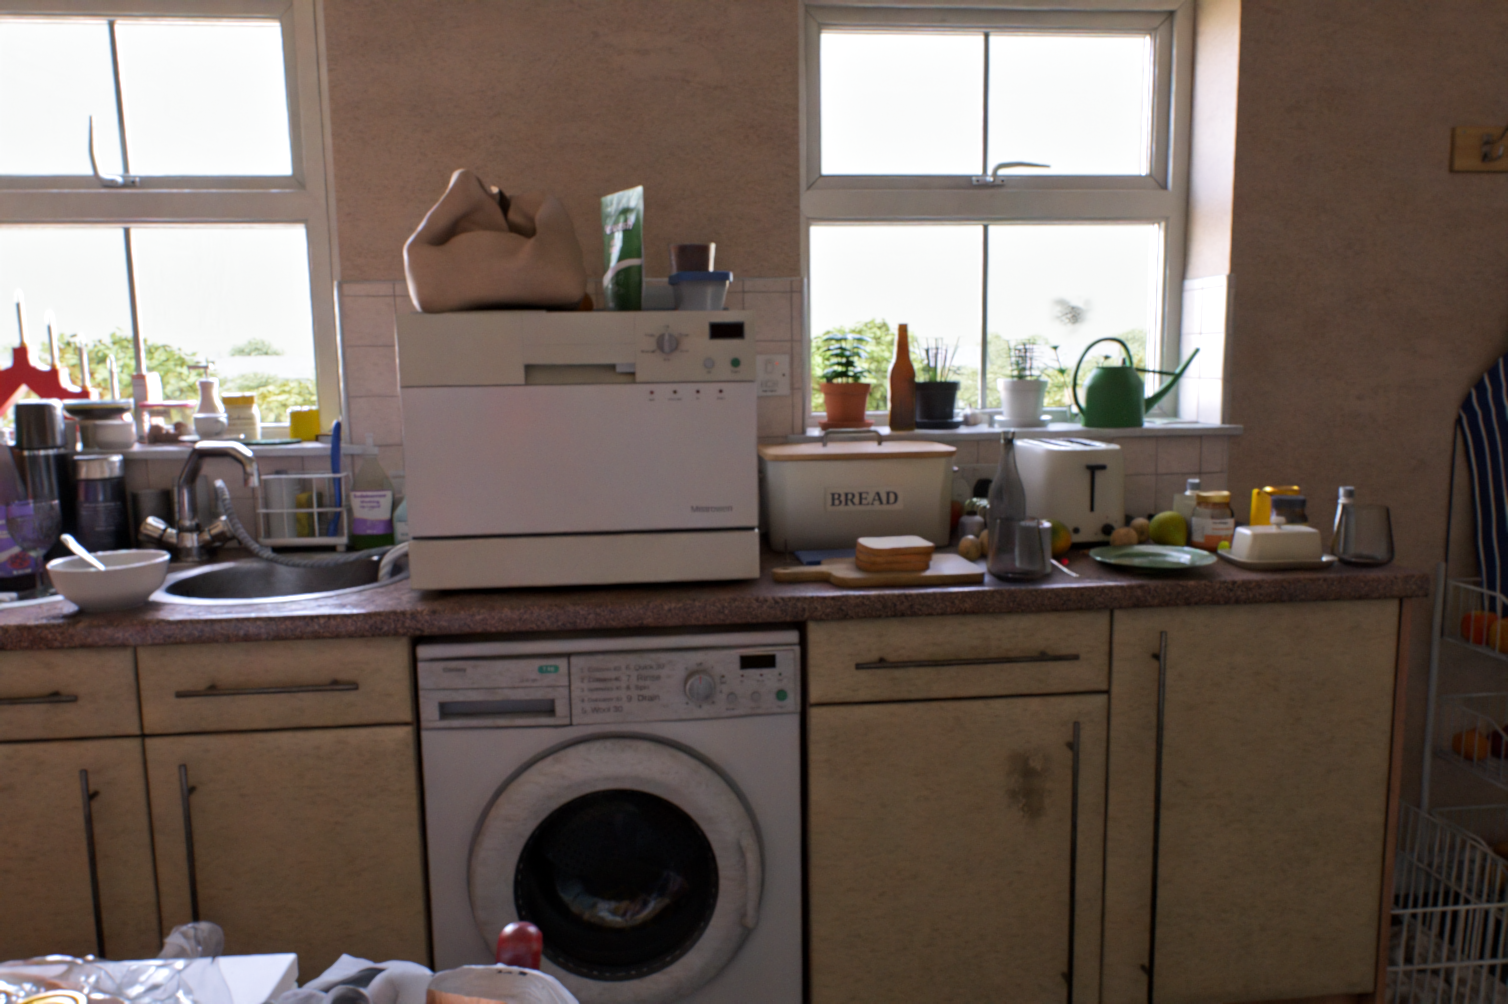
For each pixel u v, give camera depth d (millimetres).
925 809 1744
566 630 1721
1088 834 1777
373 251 2130
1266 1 2236
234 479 2153
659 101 2145
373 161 2108
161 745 1615
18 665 1578
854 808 1732
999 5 2370
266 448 2131
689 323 1665
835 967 1765
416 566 1669
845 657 1697
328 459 2166
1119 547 1921
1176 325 2503
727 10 2135
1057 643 1728
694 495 1701
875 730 1718
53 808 1609
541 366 1685
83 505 2026
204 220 2276
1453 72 2294
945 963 1783
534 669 1650
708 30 2137
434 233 1684
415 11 2080
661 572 1707
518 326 1641
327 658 1619
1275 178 2287
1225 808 1795
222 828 1637
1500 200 2341
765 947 1759
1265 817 1805
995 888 1774
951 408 2334
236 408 2241
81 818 1615
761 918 1751
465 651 1649
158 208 2257
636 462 1685
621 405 1672
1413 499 2413
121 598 1599
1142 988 1824
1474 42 2290
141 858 1634
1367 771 1812
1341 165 2297
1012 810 1759
